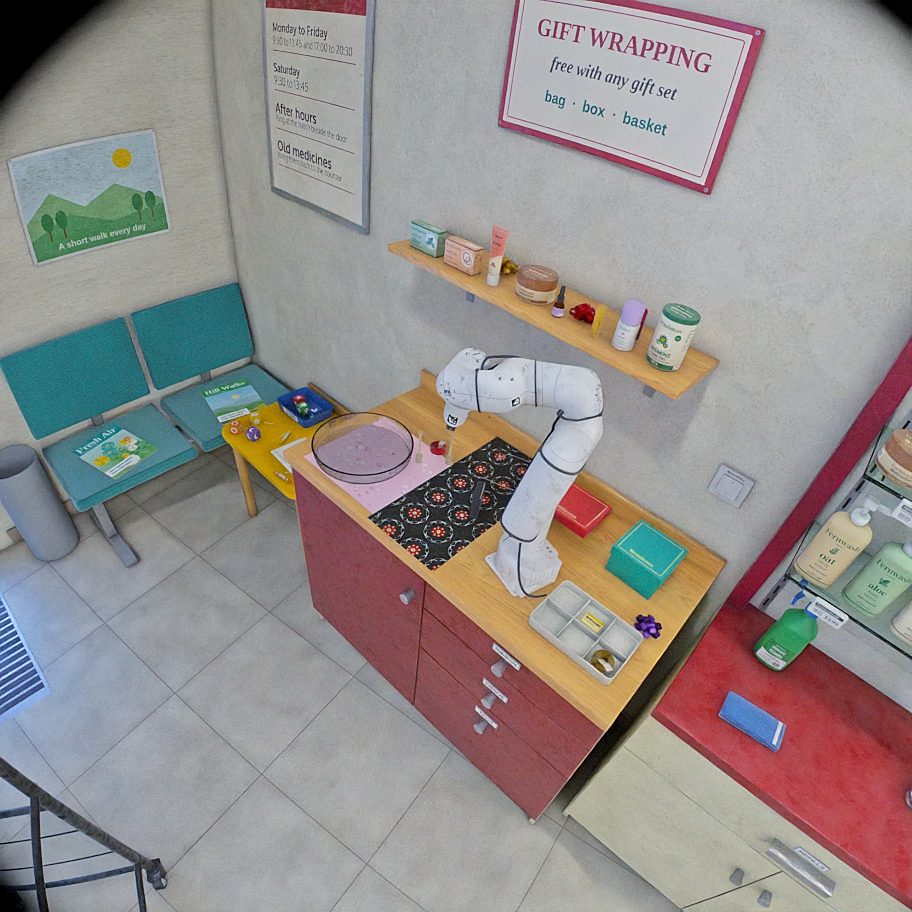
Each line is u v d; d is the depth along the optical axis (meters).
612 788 1.408
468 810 1.718
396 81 1.317
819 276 0.930
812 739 1.092
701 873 1.323
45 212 1.619
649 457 1.369
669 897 1.505
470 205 1.363
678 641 1.606
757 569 1.239
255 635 2.052
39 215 1.609
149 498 2.451
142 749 1.683
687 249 1.067
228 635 2.033
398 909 1.485
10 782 0.814
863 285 0.888
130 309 2.056
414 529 1.361
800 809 0.981
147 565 2.194
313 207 1.755
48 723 1.674
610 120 1.022
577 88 1.030
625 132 1.016
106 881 1.385
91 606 2.016
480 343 1.571
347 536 1.528
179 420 2.214
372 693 1.959
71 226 1.713
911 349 0.835
